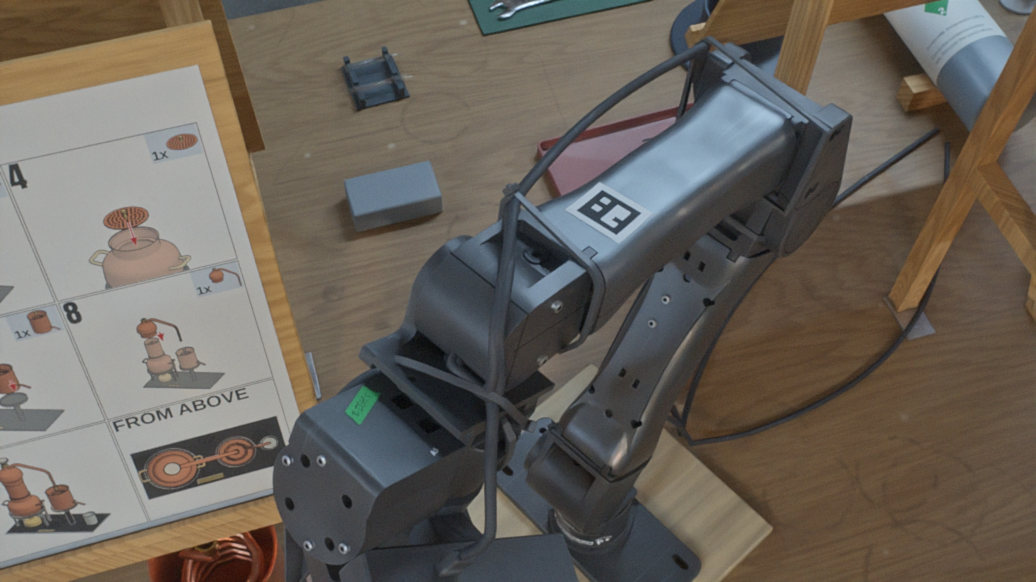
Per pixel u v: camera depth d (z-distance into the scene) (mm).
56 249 601
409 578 532
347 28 1285
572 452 794
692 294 726
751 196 627
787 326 1055
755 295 1075
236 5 2591
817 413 1003
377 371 557
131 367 652
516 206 533
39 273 605
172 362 658
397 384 523
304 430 501
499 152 1178
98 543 704
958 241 1112
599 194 564
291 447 509
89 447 674
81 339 634
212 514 714
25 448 662
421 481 508
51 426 659
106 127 573
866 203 1139
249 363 673
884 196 1144
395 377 523
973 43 1137
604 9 1299
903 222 1125
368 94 1221
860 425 996
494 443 516
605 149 1175
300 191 1148
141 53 558
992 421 998
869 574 919
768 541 935
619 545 909
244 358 670
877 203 1139
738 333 1051
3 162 568
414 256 1101
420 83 1235
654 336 749
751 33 970
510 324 501
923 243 985
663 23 1289
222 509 717
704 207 581
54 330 626
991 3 1309
